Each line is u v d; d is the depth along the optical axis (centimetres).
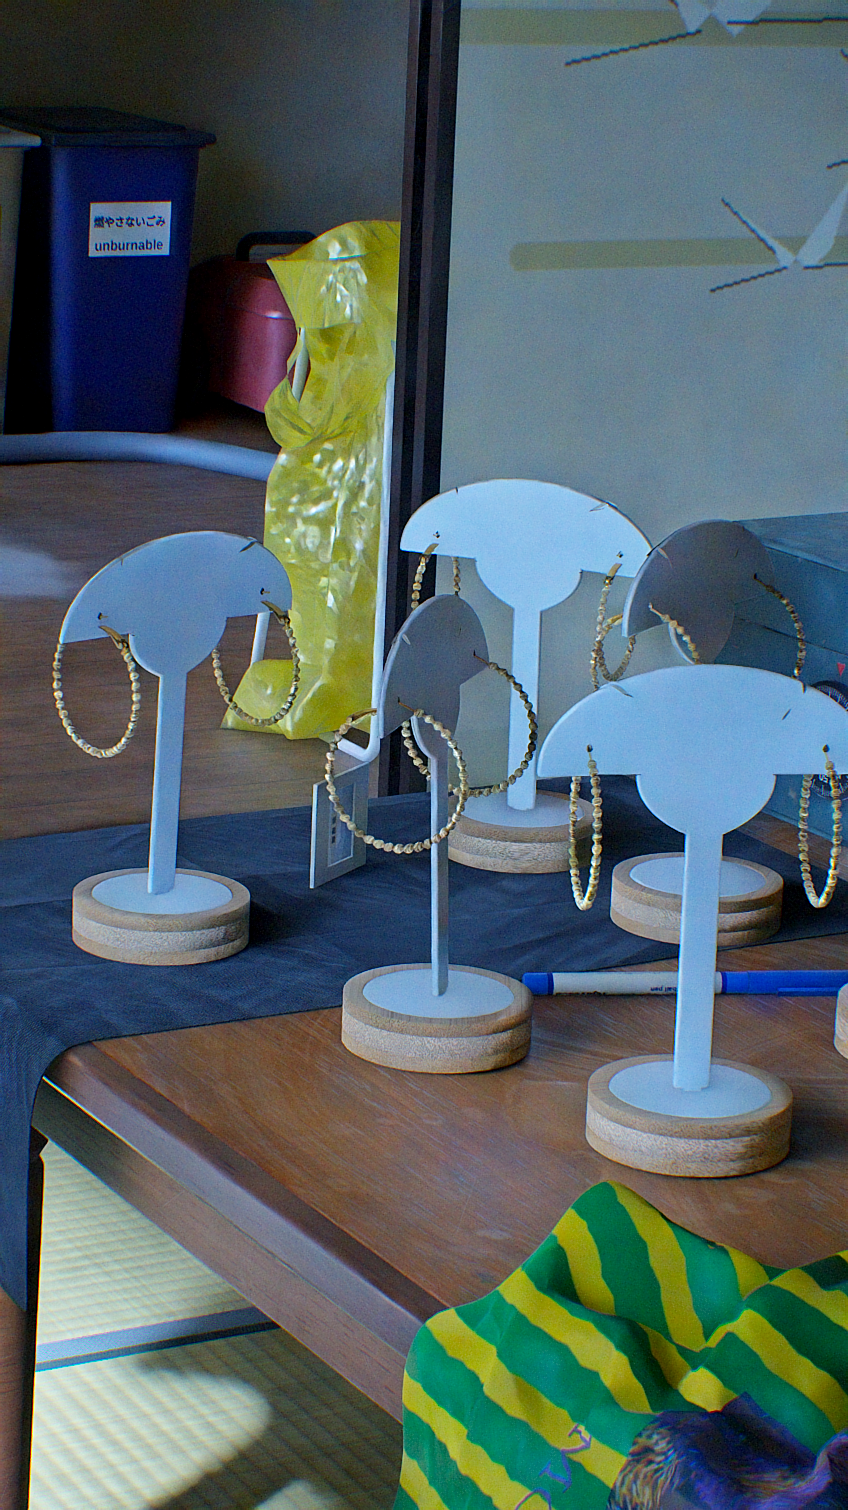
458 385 320.1
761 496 338.6
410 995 150.3
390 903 170.0
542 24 315.2
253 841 179.1
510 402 323.1
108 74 548.7
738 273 331.3
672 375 330.6
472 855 176.1
